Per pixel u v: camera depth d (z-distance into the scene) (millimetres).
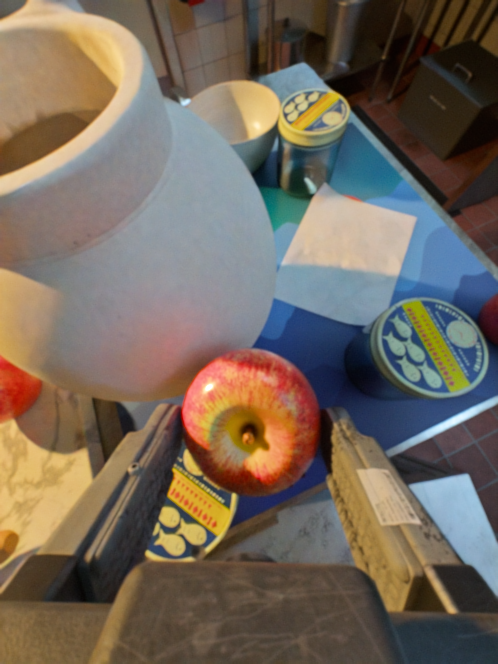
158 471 93
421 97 1509
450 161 1548
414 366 192
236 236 126
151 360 125
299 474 105
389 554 58
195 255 112
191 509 171
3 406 230
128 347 116
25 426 269
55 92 126
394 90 1683
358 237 347
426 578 53
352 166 393
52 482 249
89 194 82
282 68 1448
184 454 183
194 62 1503
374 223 353
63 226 85
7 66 113
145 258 103
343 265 334
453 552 57
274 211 374
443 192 1476
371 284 323
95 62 112
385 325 205
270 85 476
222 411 101
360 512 79
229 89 378
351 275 329
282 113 300
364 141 409
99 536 60
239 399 100
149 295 107
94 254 97
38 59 114
